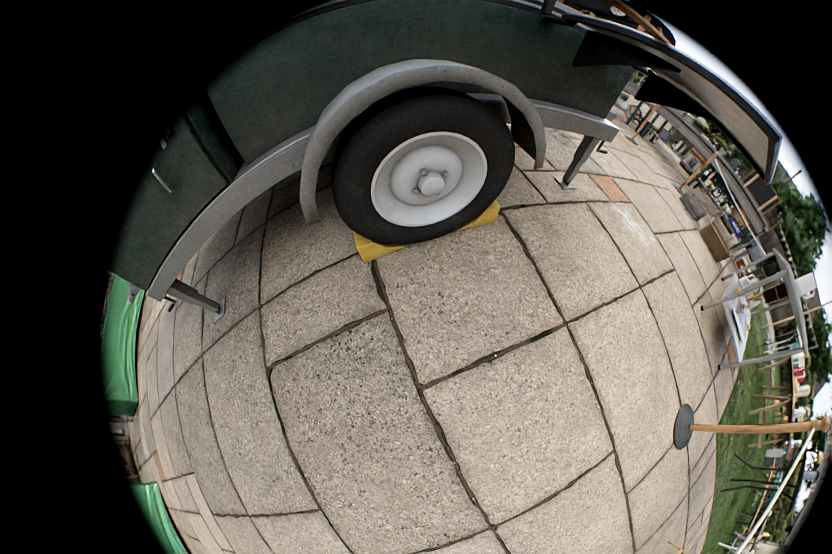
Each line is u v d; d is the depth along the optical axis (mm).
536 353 754
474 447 661
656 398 801
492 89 228
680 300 976
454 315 740
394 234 635
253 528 385
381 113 239
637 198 1149
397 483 600
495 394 706
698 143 1064
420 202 585
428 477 620
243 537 332
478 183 577
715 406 890
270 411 565
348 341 670
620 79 250
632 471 714
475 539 585
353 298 701
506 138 407
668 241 1099
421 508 591
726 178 1006
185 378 442
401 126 284
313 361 636
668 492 713
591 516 650
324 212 756
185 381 438
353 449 601
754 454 1004
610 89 325
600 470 698
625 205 1075
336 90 202
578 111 469
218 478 396
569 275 845
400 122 273
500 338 746
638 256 967
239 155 191
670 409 805
